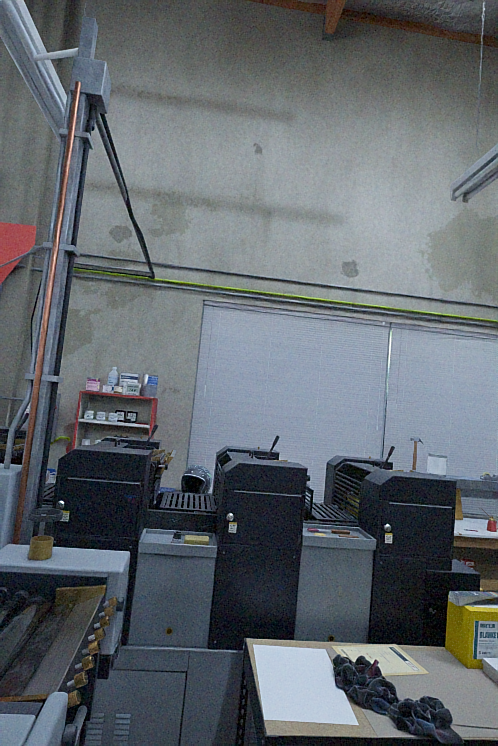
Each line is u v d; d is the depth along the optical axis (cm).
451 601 196.5
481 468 453.5
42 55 181.5
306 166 454.2
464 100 479.4
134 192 433.0
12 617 92.8
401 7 456.6
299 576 211.7
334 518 243.8
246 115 451.3
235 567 207.5
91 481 203.4
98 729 196.0
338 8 429.4
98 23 441.6
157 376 406.4
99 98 155.0
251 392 433.6
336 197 455.2
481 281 465.8
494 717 156.4
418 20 472.7
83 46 154.6
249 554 208.7
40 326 147.7
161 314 427.0
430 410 452.0
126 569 122.9
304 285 444.6
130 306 424.4
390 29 476.1
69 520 201.2
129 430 414.9
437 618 219.2
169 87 444.7
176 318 428.3
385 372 449.8
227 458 279.2
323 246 449.8
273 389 436.5
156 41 446.8
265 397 433.9
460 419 455.1
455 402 455.5
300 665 178.1
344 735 141.1
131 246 428.7
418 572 216.8
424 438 449.4
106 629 112.5
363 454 441.0
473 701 164.6
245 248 440.9
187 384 424.7
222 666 203.6
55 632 92.5
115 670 198.8
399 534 217.2
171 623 203.8
